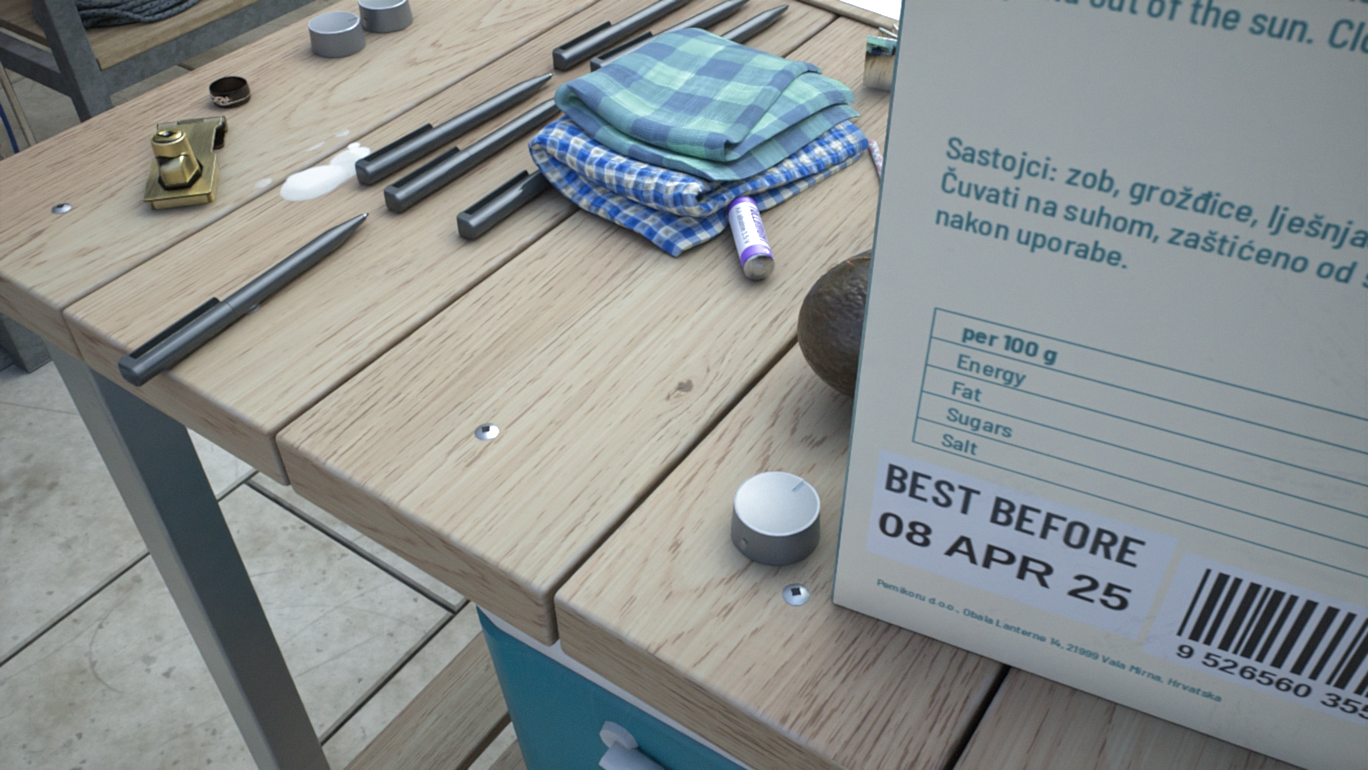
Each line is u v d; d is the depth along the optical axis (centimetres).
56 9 159.4
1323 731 32.9
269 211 56.8
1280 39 22.0
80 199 57.7
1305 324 25.4
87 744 130.3
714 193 54.4
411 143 59.5
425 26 71.9
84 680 136.5
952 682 36.6
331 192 58.0
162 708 133.7
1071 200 26.0
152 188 56.9
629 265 53.2
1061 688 36.4
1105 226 26.0
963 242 27.8
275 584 146.8
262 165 59.9
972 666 37.0
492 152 60.0
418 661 138.0
